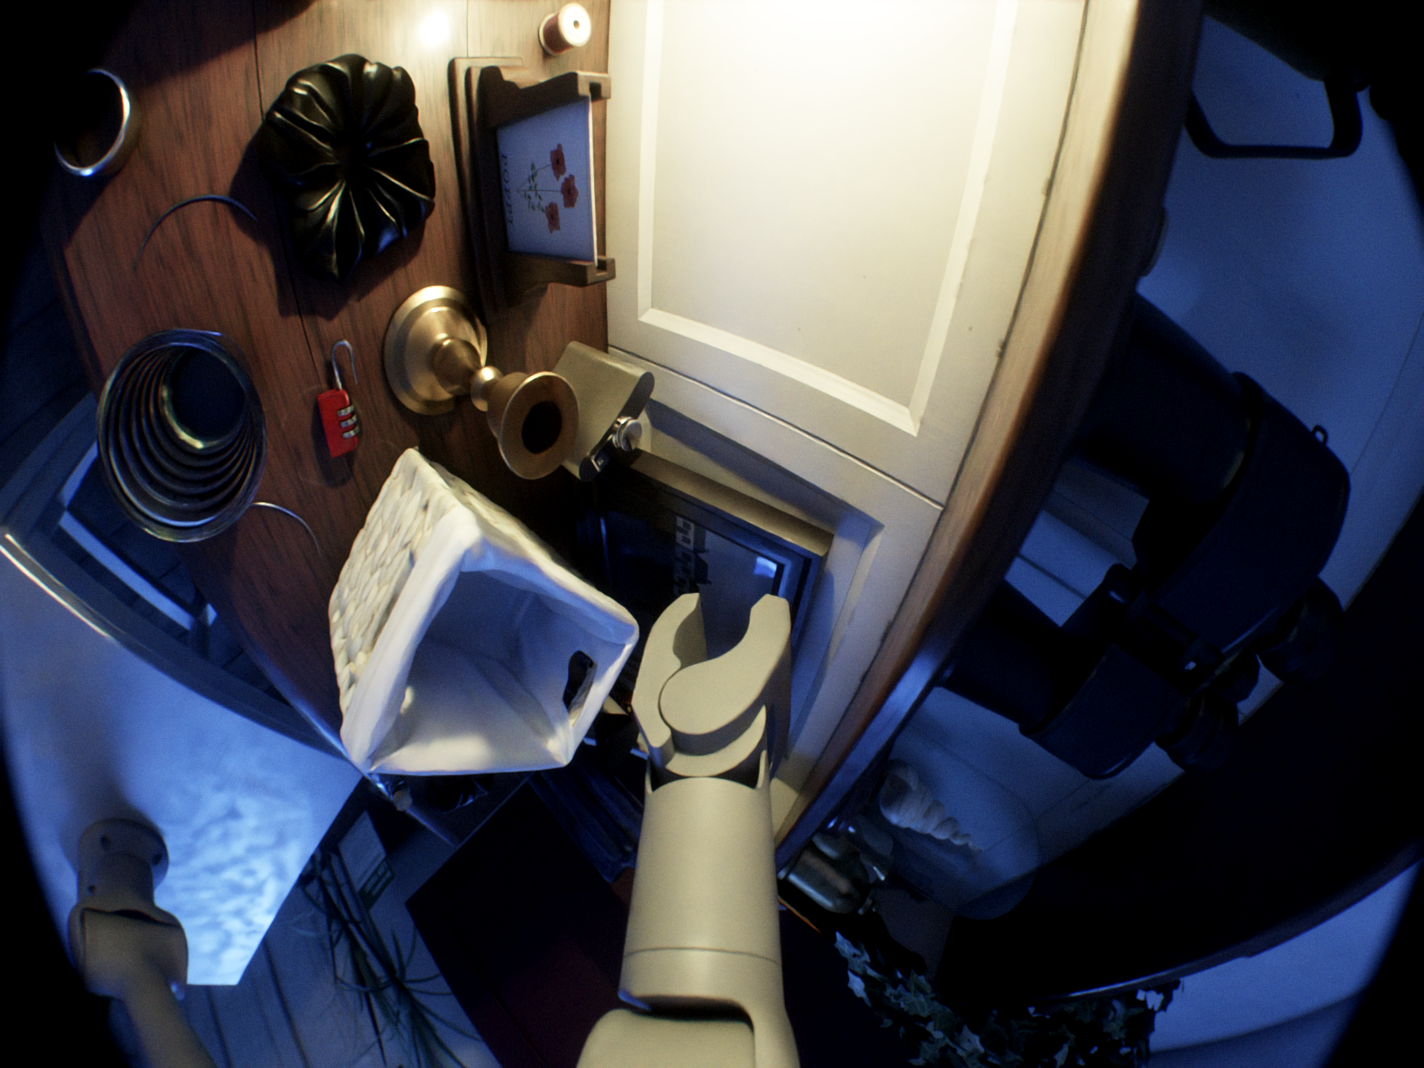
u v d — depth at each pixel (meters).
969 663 0.162
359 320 0.190
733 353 0.302
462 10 0.143
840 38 0.161
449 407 0.268
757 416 0.314
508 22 0.169
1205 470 0.074
